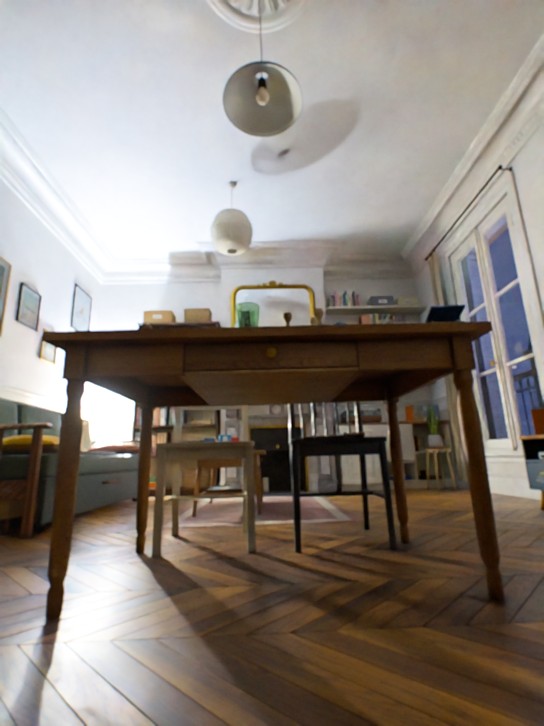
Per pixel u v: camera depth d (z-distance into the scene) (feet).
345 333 3.562
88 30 7.569
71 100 9.013
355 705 1.911
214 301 16.620
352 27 7.663
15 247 10.921
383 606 3.147
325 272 16.914
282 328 3.561
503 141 10.347
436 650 2.417
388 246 15.767
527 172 9.755
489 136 10.220
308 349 3.701
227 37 7.773
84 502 8.475
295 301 15.408
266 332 3.548
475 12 7.469
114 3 7.138
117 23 7.464
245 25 7.534
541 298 9.374
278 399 5.360
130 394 4.949
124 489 10.853
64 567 3.196
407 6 7.333
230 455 5.454
